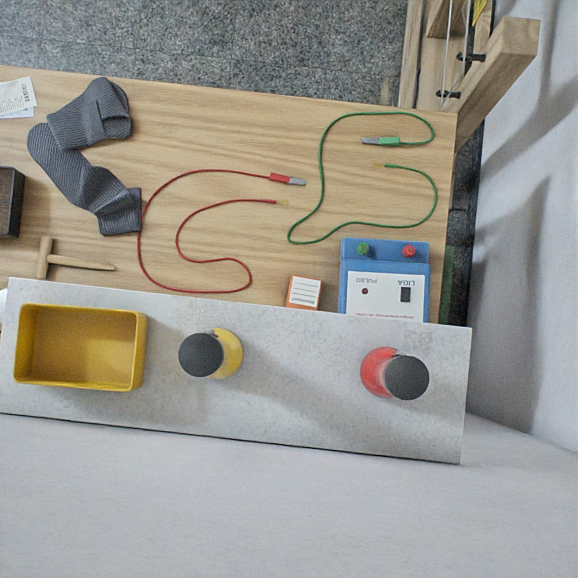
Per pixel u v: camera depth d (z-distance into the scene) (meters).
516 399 1.567
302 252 1.324
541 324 1.460
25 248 1.326
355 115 1.343
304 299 1.292
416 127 1.341
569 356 1.294
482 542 0.510
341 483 0.680
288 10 2.250
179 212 1.330
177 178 1.335
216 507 0.527
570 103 1.431
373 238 1.325
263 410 0.895
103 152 1.339
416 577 0.410
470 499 0.671
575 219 1.337
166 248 1.325
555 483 0.831
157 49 2.241
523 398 1.521
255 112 1.344
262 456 0.791
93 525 0.443
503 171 1.876
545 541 0.534
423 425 0.893
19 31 2.246
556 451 1.191
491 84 1.397
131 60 2.238
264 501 0.565
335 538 0.476
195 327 0.904
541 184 1.556
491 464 0.936
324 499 0.598
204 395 0.897
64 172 1.328
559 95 1.502
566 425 1.273
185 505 0.522
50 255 1.308
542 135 1.586
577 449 1.215
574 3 1.472
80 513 0.468
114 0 2.253
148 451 0.740
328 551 0.443
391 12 2.248
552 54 1.578
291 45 2.241
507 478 0.829
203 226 1.328
